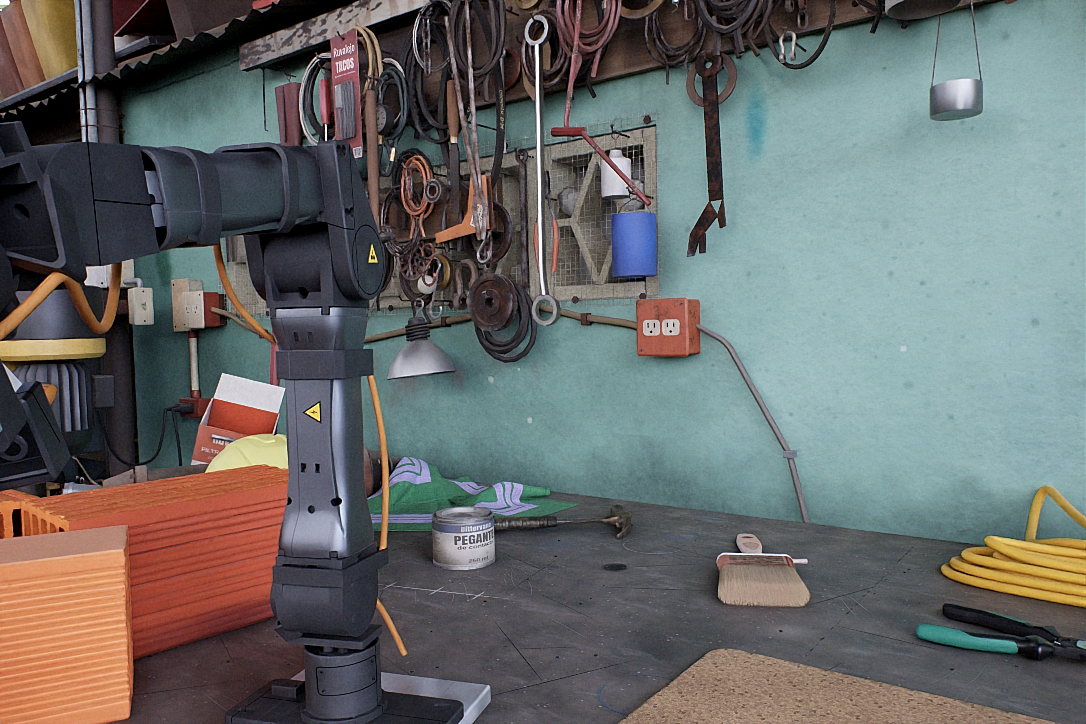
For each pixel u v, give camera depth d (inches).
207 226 18.41
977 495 48.52
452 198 64.76
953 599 38.49
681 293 59.25
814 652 32.80
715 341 57.89
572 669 31.76
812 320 53.74
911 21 49.22
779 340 55.14
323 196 23.49
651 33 57.70
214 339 94.97
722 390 57.78
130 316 93.13
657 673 31.21
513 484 60.95
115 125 101.43
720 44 50.33
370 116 66.01
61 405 78.60
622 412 62.77
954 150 48.23
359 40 70.49
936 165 48.85
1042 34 45.32
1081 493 45.43
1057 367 45.77
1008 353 47.16
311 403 24.72
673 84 58.71
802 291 54.03
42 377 77.85
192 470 57.17
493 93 67.40
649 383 61.23
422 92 68.06
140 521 33.61
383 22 71.65
